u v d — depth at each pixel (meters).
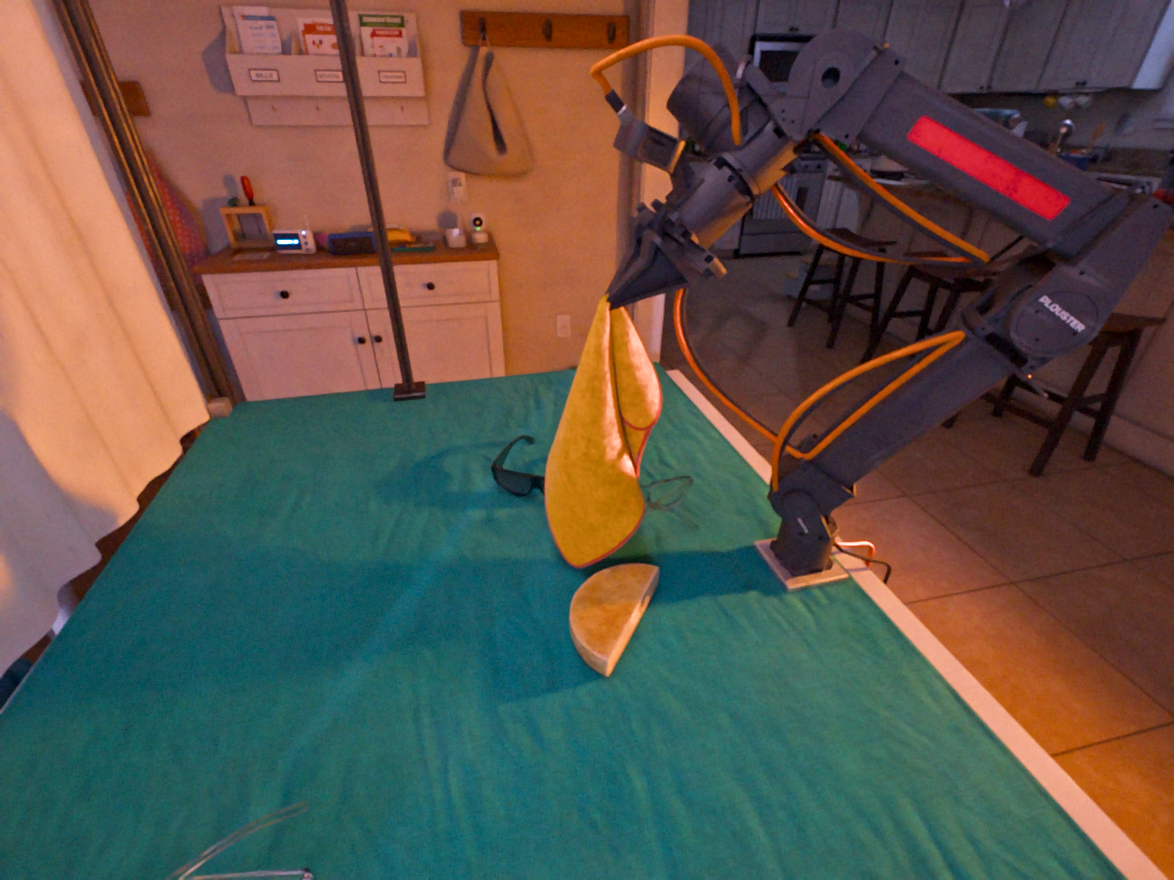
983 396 2.345
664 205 0.471
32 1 0.688
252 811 0.424
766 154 0.442
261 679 0.523
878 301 3.293
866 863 0.395
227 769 0.451
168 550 0.677
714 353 3.277
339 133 2.008
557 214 2.321
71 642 0.559
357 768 0.452
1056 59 4.466
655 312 2.460
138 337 0.823
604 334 0.518
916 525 1.912
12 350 0.577
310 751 0.464
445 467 0.835
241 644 0.557
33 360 0.599
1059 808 0.426
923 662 0.539
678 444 0.893
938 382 0.474
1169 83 4.038
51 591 0.602
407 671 0.530
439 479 0.808
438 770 0.451
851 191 5.254
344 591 0.619
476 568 0.650
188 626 0.577
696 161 4.810
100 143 0.783
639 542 0.690
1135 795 1.156
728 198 0.454
